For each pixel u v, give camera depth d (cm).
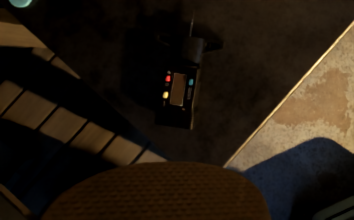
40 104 102.6
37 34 38.0
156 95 37.7
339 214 105.9
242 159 125.3
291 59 37.5
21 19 38.1
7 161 101.7
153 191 17.5
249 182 19.8
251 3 37.7
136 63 37.8
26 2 37.7
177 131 37.6
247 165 125.3
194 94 36.2
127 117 37.7
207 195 18.0
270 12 37.7
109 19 37.9
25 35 87.9
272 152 125.2
